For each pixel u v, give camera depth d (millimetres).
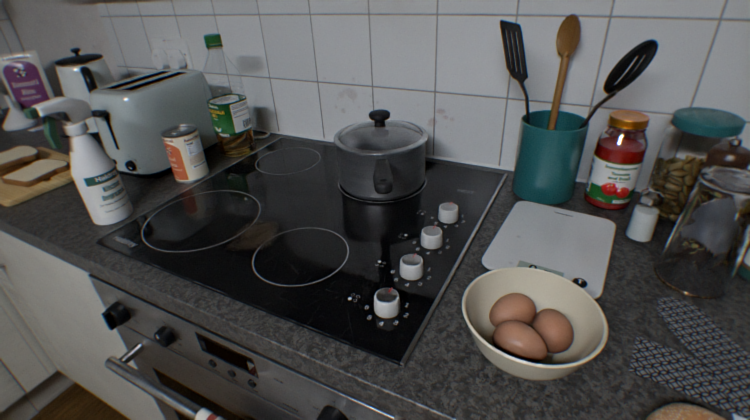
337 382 482
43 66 1572
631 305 528
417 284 575
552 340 429
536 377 402
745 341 468
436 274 591
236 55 1079
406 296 556
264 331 524
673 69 660
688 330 484
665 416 372
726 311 509
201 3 1050
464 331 507
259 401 623
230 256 654
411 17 820
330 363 477
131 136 871
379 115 759
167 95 903
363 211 750
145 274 636
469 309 468
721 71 632
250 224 732
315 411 549
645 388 426
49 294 987
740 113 645
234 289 586
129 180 932
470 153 903
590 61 711
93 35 1334
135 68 1301
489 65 794
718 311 510
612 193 700
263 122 1151
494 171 874
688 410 375
